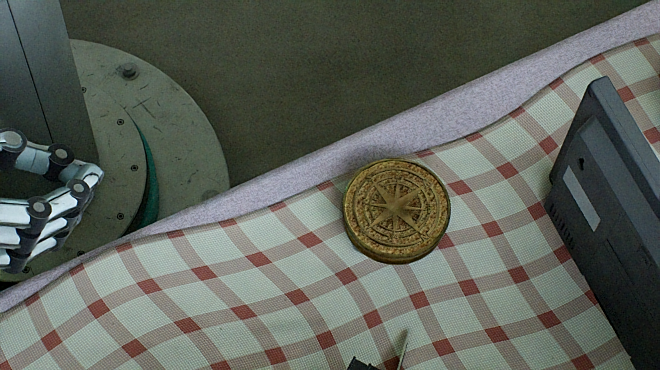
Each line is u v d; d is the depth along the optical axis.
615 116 0.831
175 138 1.883
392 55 1.999
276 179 0.954
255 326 0.910
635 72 0.996
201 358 0.900
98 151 1.768
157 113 1.897
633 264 0.846
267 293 0.920
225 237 0.935
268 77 1.978
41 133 1.508
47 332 0.904
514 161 0.965
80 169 0.809
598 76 0.993
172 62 1.982
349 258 0.932
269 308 0.916
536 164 0.964
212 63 1.984
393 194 0.934
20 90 1.412
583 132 0.847
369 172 0.940
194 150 1.877
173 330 0.906
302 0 2.030
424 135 0.971
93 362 0.898
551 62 0.997
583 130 0.847
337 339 0.909
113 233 1.725
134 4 2.017
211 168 1.867
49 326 0.906
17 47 1.349
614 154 0.838
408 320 0.916
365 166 0.940
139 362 0.898
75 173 0.809
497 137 0.971
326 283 0.924
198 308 0.913
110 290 0.915
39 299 0.913
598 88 0.838
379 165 0.942
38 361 0.897
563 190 0.905
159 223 0.940
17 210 0.771
